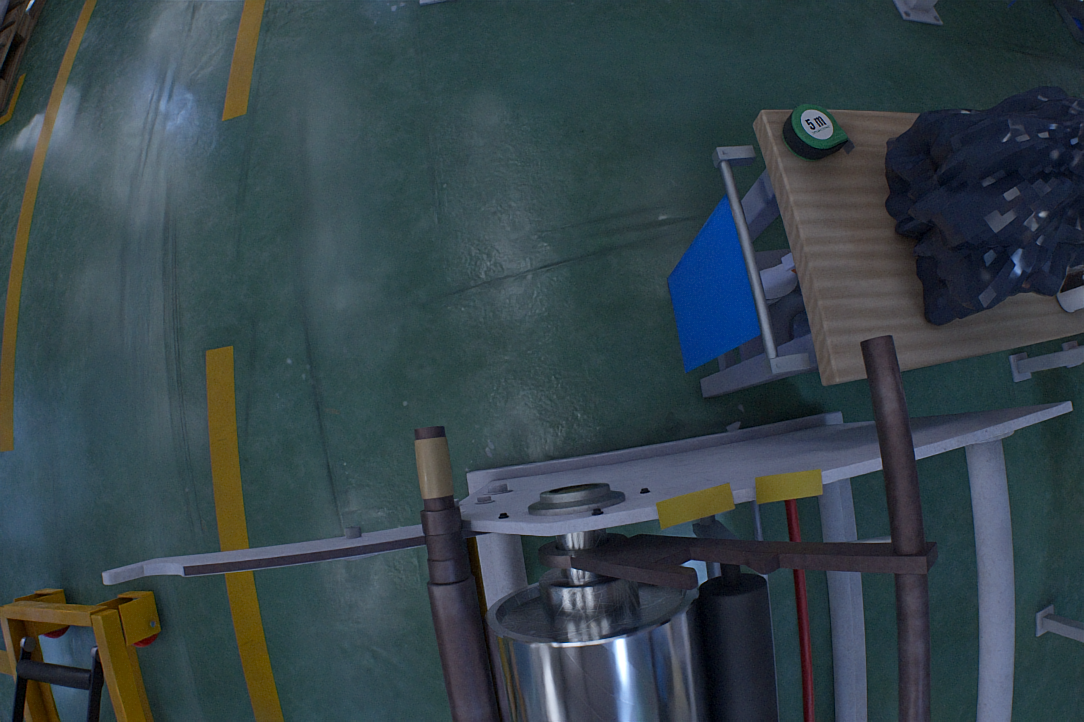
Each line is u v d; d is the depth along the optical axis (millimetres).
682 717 372
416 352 1146
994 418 469
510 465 1105
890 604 1038
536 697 375
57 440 1110
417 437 492
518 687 388
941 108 1269
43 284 1191
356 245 1190
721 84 1265
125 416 1123
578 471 962
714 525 572
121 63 1330
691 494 413
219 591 1052
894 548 265
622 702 358
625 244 1186
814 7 1327
